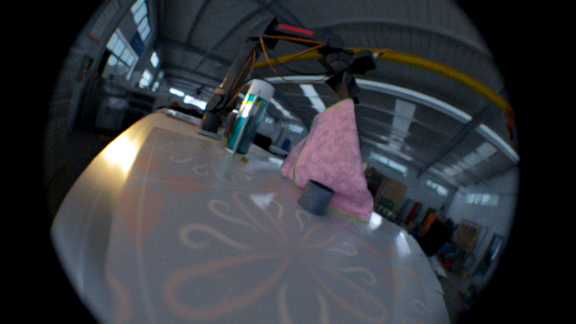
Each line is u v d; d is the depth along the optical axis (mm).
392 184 5864
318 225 143
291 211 152
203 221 78
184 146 198
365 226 192
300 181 242
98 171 60
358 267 86
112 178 52
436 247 962
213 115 379
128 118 1882
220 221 87
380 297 52
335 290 59
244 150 323
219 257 59
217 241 69
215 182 139
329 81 268
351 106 233
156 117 310
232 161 245
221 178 155
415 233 1473
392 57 1797
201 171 147
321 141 242
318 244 106
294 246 94
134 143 113
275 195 179
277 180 253
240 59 346
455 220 3789
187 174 124
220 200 112
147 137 149
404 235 215
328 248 105
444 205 5545
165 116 396
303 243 101
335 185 206
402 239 184
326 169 212
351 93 256
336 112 251
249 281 52
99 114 1170
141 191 65
